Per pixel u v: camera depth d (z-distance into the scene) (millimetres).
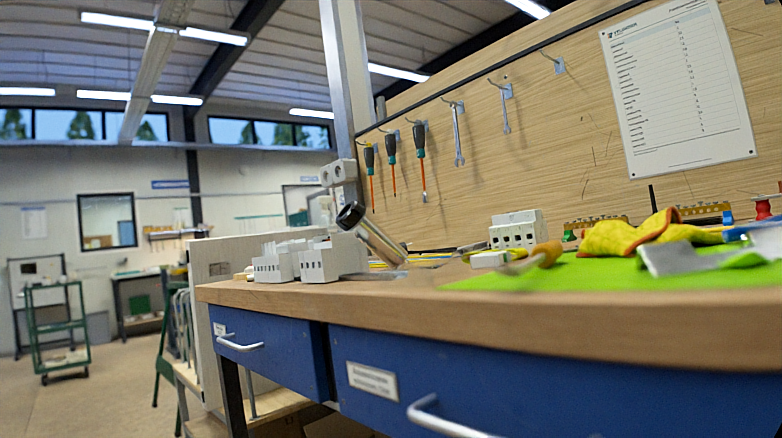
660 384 209
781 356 155
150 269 5099
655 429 211
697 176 621
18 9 3239
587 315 236
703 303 186
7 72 4293
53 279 4552
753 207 557
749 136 552
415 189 1157
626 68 697
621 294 231
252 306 668
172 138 6096
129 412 2340
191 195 6158
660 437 208
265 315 646
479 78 959
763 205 483
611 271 315
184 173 6154
